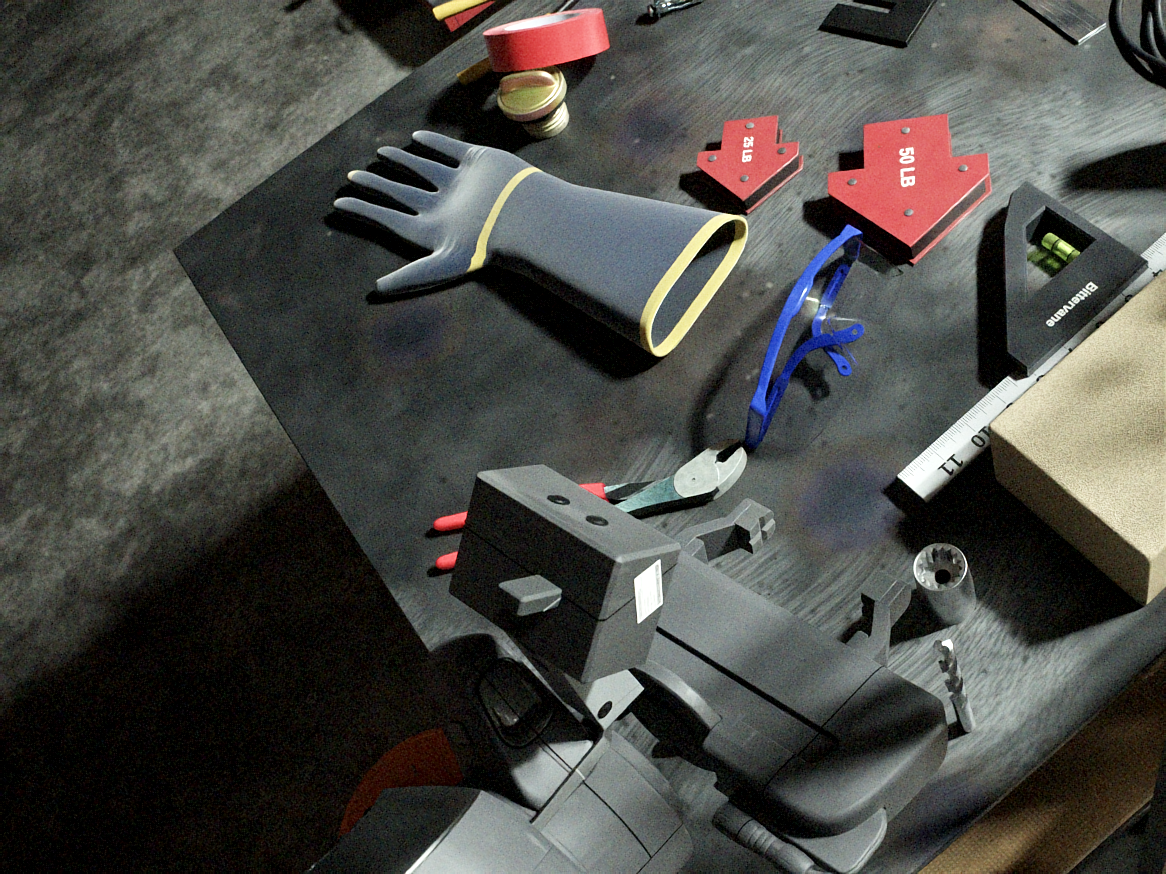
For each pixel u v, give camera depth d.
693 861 0.641
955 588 0.632
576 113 0.915
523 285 0.847
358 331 0.861
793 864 0.460
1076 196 0.783
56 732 1.849
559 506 0.391
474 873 0.342
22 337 2.285
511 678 0.448
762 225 0.826
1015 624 0.663
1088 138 0.803
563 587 0.382
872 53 0.879
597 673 0.386
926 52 0.868
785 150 0.830
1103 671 0.641
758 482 0.736
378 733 1.730
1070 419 0.640
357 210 0.894
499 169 0.861
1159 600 0.652
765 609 0.523
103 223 2.384
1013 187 0.797
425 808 0.356
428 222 0.873
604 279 0.782
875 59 0.875
